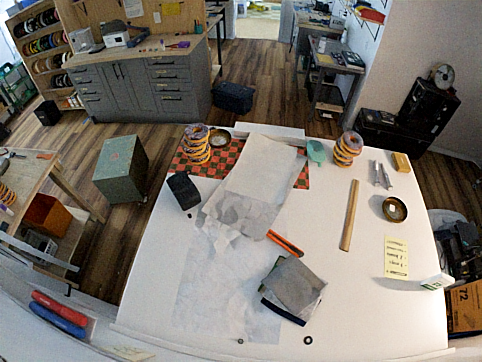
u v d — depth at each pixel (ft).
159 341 1.547
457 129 6.037
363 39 5.787
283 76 9.982
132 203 5.902
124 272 4.769
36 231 4.517
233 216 2.339
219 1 10.872
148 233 2.220
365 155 2.863
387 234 2.169
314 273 1.941
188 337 1.646
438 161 6.875
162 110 7.128
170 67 5.742
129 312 1.743
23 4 4.250
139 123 7.972
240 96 7.442
